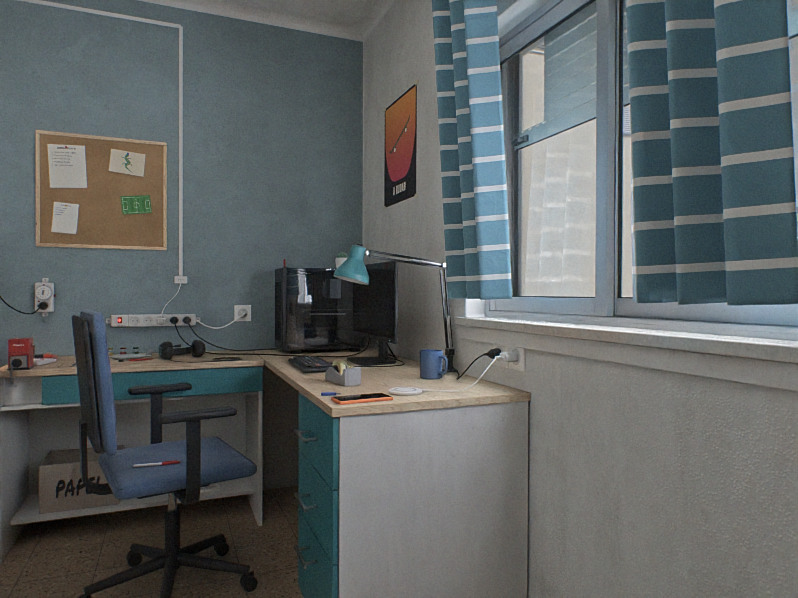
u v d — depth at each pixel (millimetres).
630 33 1123
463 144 1806
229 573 2057
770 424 1009
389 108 2769
